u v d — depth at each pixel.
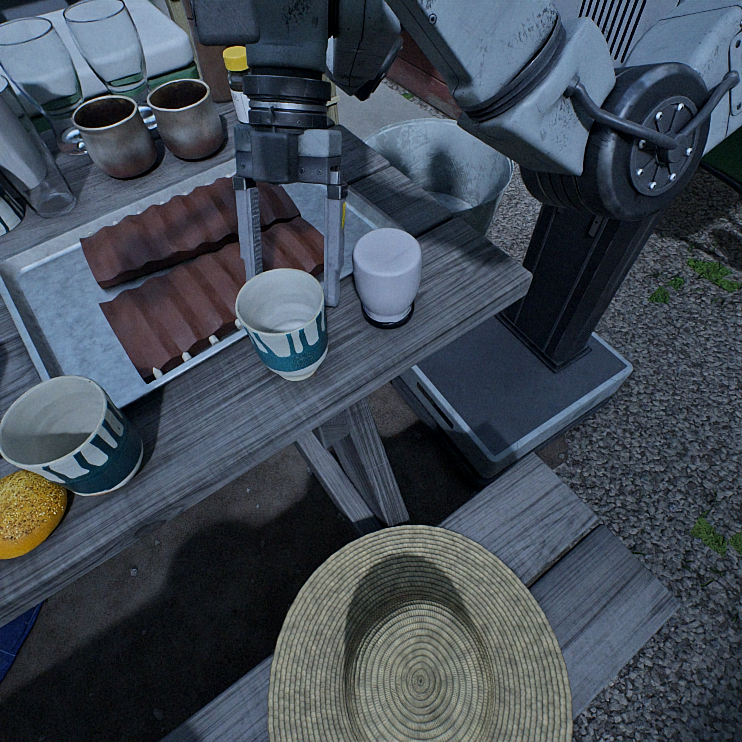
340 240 0.408
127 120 0.619
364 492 0.736
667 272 1.569
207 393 0.479
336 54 0.419
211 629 1.027
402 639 0.535
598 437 1.246
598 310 0.944
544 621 0.616
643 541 1.097
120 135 0.624
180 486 0.425
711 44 0.276
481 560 0.678
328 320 0.527
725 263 1.587
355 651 0.542
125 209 0.616
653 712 0.923
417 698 0.513
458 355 1.111
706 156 1.303
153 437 0.453
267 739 0.575
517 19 0.235
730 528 1.108
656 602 0.644
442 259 0.575
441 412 1.067
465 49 0.236
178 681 0.974
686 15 0.301
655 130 0.271
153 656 1.000
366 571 0.669
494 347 1.121
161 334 0.485
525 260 1.000
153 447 0.447
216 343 0.497
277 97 0.344
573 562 0.676
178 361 0.489
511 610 0.635
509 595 0.647
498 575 0.664
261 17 0.325
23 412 0.370
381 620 0.552
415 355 0.513
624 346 1.411
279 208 0.602
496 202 1.446
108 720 0.942
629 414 1.284
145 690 0.967
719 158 1.275
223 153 0.716
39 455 0.382
